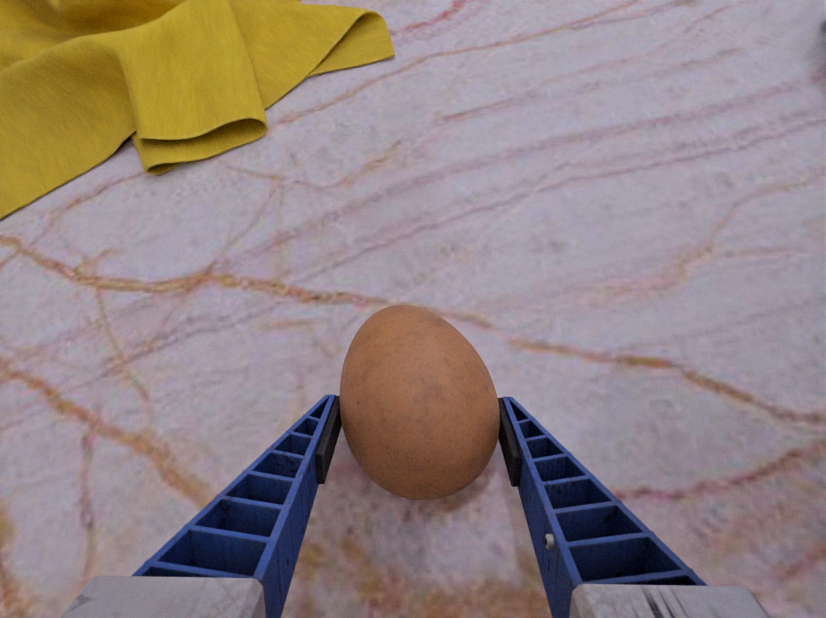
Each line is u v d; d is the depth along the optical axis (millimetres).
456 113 226
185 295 203
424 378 129
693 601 77
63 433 184
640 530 97
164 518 166
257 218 215
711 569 141
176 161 227
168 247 214
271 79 248
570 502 114
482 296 186
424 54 245
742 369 163
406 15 259
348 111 235
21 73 243
